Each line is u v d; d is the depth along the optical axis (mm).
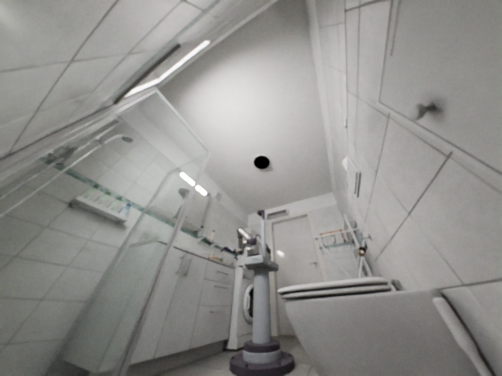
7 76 214
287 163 2591
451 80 218
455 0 181
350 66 508
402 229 501
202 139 2184
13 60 200
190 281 1295
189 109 1843
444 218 313
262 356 986
